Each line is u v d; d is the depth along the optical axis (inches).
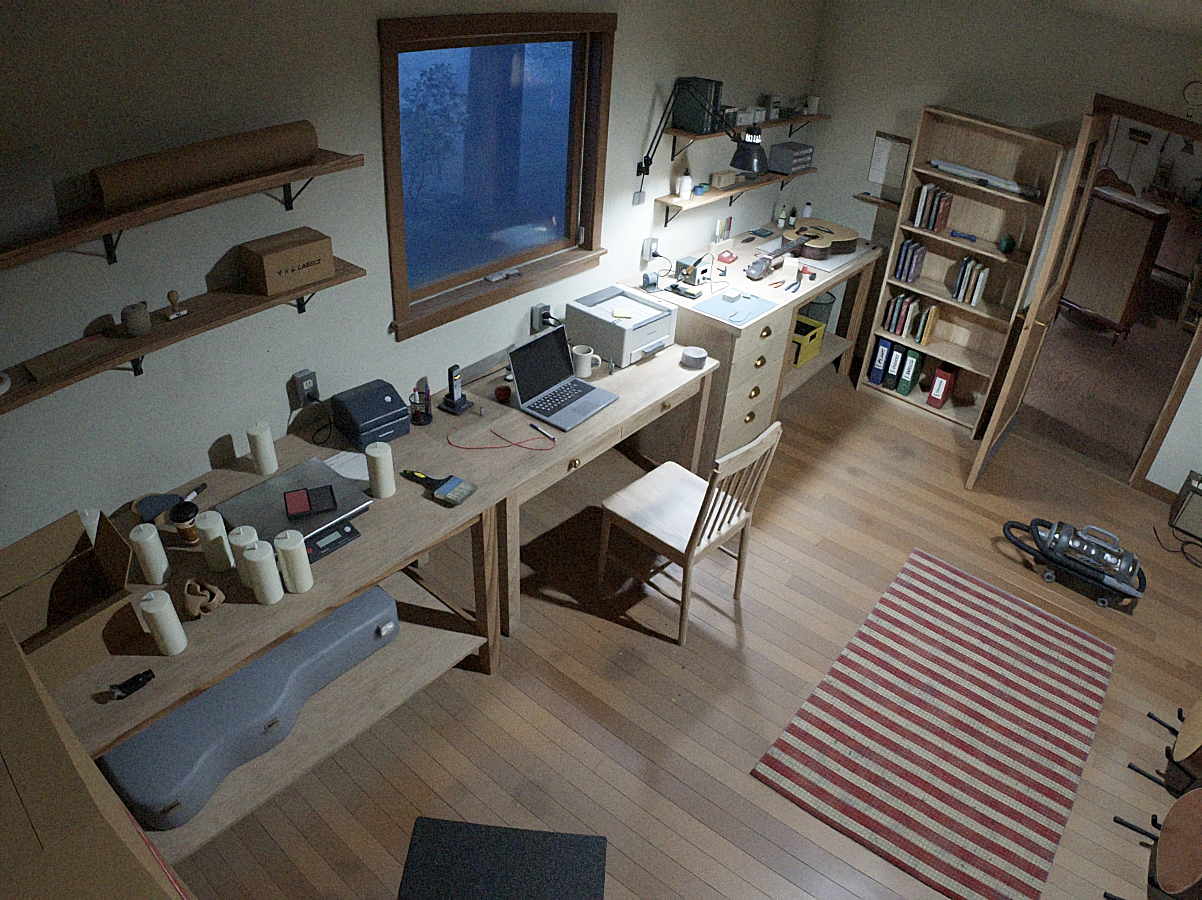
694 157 144.21
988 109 146.13
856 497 147.55
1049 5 127.53
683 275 135.05
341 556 77.62
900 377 180.81
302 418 97.41
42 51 53.92
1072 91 132.47
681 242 153.24
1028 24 132.20
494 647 104.32
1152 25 108.39
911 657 112.57
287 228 84.13
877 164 168.38
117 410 75.57
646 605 120.32
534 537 132.47
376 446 83.73
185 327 71.45
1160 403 193.82
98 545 65.87
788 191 182.36
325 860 80.34
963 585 126.80
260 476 87.97
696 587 124.35
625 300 132.73
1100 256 215.58
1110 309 217.87
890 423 172.48
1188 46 113.40
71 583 65.51
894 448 163.52
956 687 107.47
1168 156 306.03
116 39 58.88
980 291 158.61
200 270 77.42
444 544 129.39
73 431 71.98
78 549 65.28
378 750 94.39
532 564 126.72
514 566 105.86
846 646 114.29
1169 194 298.81
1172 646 114.06
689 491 116.60
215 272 79.03
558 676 107.33
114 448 76.88
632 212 136.05
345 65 80.35
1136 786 90.74
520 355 110.26
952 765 95.60
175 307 72.74
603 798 91.09
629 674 108.40
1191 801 77.32
